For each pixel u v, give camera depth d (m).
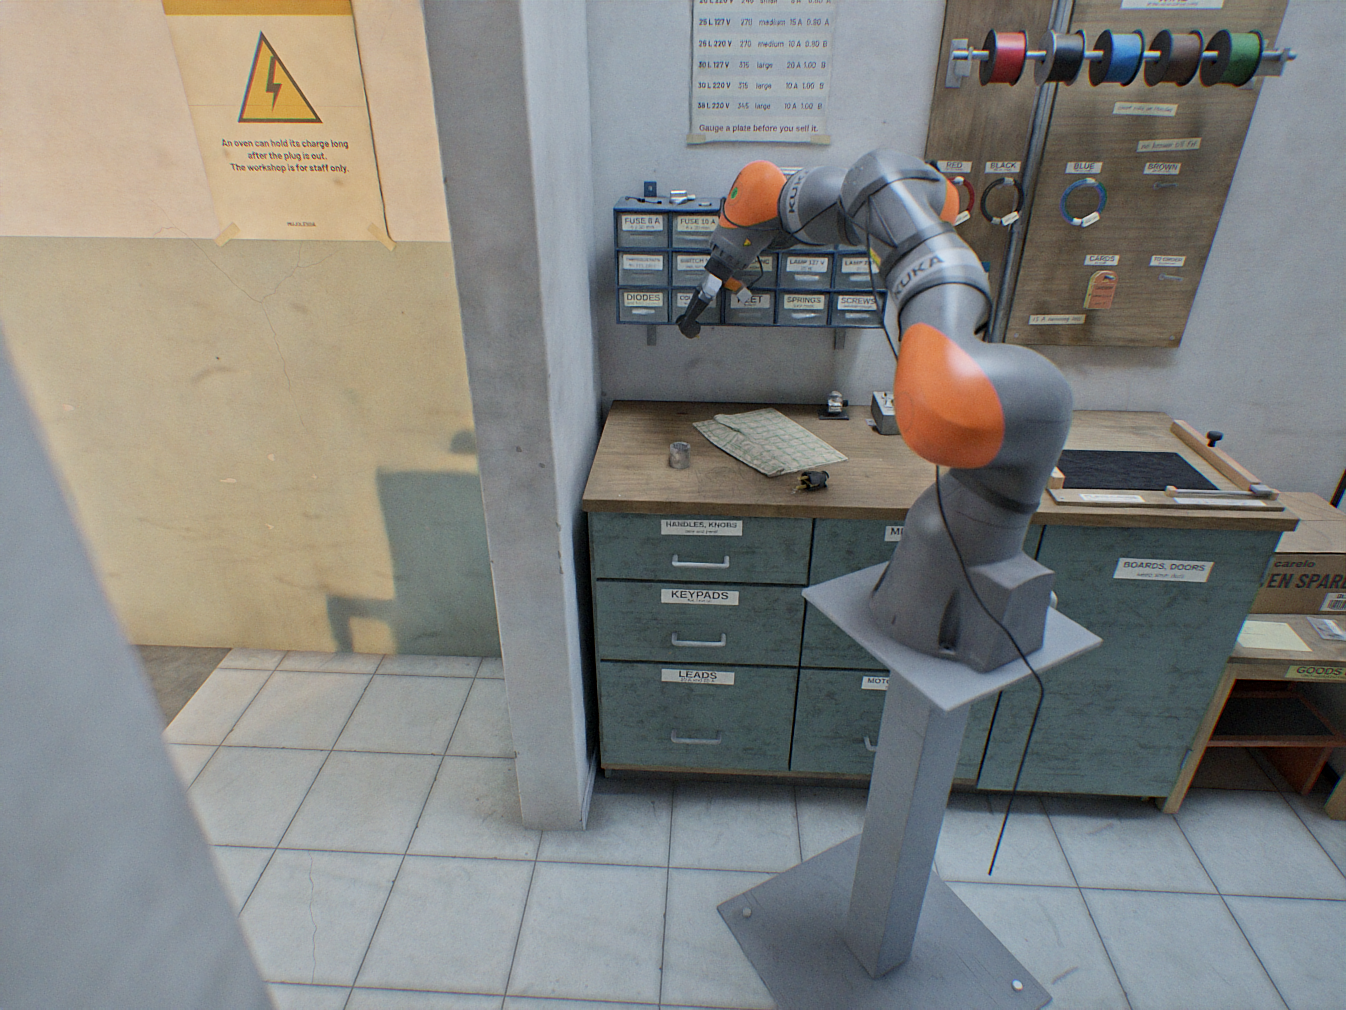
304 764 2.209
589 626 2.041
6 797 0.335
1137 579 1.701
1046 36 1.620
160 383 2.201
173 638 2.640
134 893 0.413
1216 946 1.760
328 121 1.856
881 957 1.650
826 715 1.930
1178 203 1.823
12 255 2.052
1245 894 1.870
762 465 1.768
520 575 1.653
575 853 1.963
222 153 1.902
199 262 2.034
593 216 1.914
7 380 0.330
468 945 1.759
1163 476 1.717
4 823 0.334
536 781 1.941
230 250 2.015
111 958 0.398
